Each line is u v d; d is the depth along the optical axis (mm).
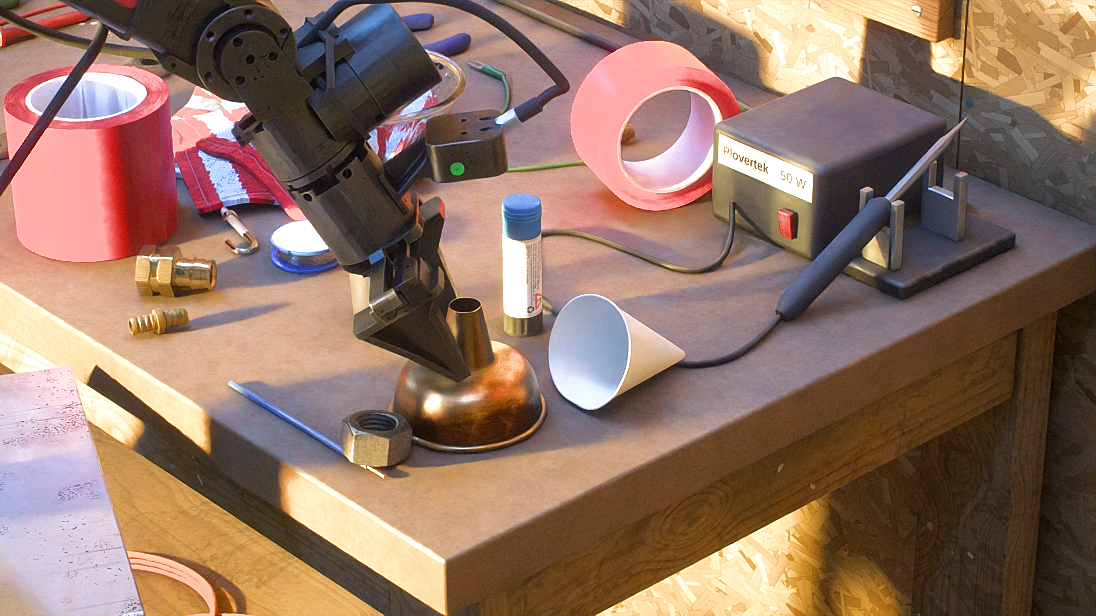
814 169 1927
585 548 1772
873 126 1980
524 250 1839
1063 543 2141
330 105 1664
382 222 1697
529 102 1692
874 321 1885
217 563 2944
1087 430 2084
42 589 1633
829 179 1925
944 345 1900
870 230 1903
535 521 1675
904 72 2106
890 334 1869
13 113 1948
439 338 1720
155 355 1852
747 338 1866
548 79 2244
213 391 1809
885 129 1976
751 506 1875
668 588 2536
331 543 1824
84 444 1776
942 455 2121
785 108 2008
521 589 1735
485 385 1739
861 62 2137
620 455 1736
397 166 1706
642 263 1962
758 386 1810
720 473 1781
